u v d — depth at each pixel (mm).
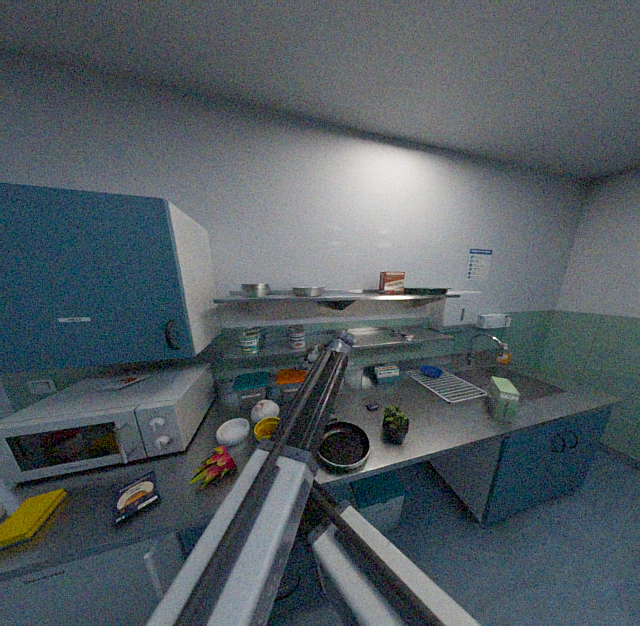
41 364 559
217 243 903
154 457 668
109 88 705
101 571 493
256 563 188
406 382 1174
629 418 1344
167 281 594
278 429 321
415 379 1168
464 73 696
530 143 1043
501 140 1021
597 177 1378
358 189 1015
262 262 973
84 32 581
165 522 485
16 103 657
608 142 1037
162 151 781
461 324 1252
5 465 553
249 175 876
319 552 276
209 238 890
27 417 574
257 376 983
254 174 880
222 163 841
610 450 1429
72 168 726
